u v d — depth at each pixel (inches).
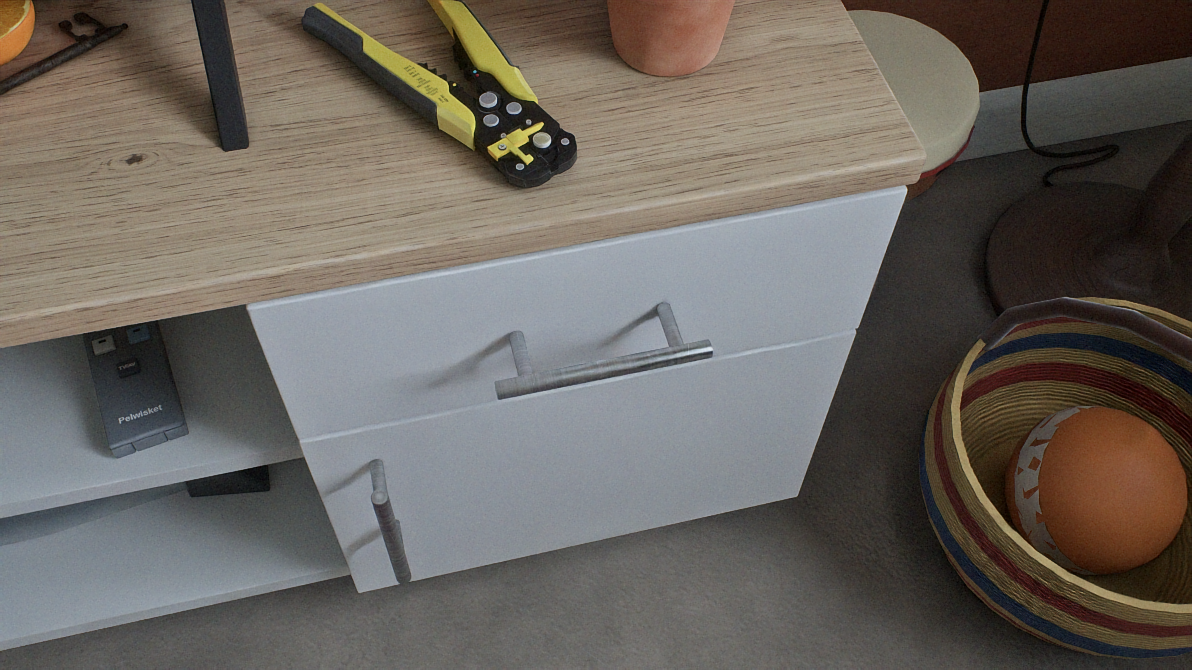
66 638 39.81
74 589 37.60
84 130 26.46
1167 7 49.05
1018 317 37.42
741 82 27.72
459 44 27.62
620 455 34.79
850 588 41.32
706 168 26.10
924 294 48.92
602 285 27.47
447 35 28.50
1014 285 47.86
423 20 28.80
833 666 39.69
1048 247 48.45
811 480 43.78
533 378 27.26
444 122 26.15
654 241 26.56
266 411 32.79
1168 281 47.00
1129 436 37.98
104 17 28.67
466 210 25.27
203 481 38.05
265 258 24.42
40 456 31.85
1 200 25.22
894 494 43.50
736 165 26.17
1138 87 52.13
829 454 44.43
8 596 37.43
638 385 31.68
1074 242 48.35
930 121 38.77
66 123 26.58
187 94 27.18
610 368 27.51
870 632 40.40
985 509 35.82
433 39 28.41
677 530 42.51
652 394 32.27
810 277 29.37
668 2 25.34
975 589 38.34
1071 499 37.74
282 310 25.33
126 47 28.06
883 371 46.65
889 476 43.93
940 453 38.06
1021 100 51.03
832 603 40.99
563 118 26.93
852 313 31.32
